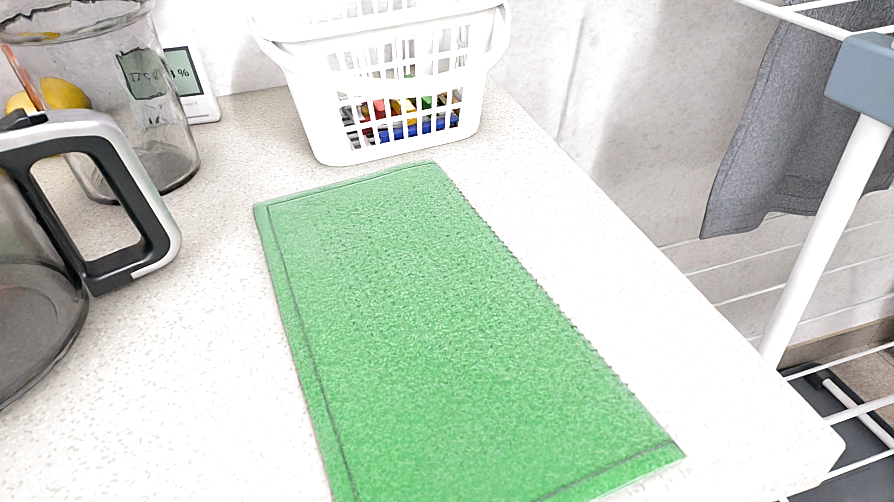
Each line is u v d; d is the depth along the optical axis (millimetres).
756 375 280
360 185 431
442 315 319
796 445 250
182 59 506
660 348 297
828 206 383
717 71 772
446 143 488
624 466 240
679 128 814
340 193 424
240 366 305
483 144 483
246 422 276
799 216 1017
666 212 912
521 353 293
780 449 249
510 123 511
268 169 471
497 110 534
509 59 674
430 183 429
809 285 422
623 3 673
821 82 551
